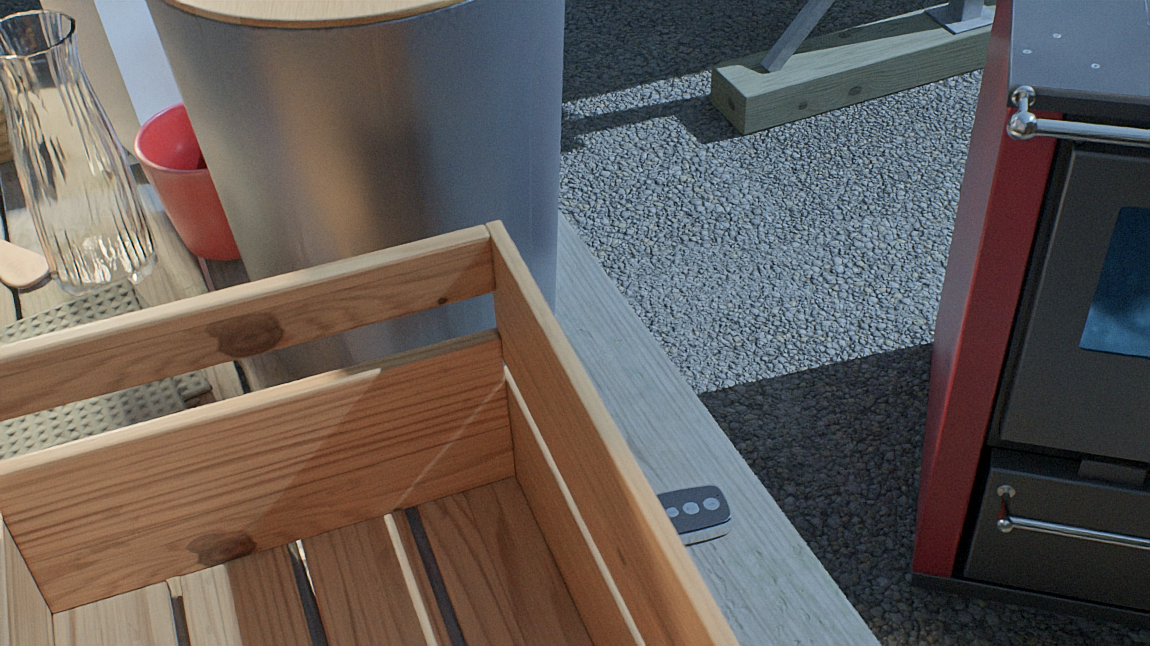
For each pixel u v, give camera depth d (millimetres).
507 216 790
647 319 2143
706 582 750
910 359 2039
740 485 805
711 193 2403
